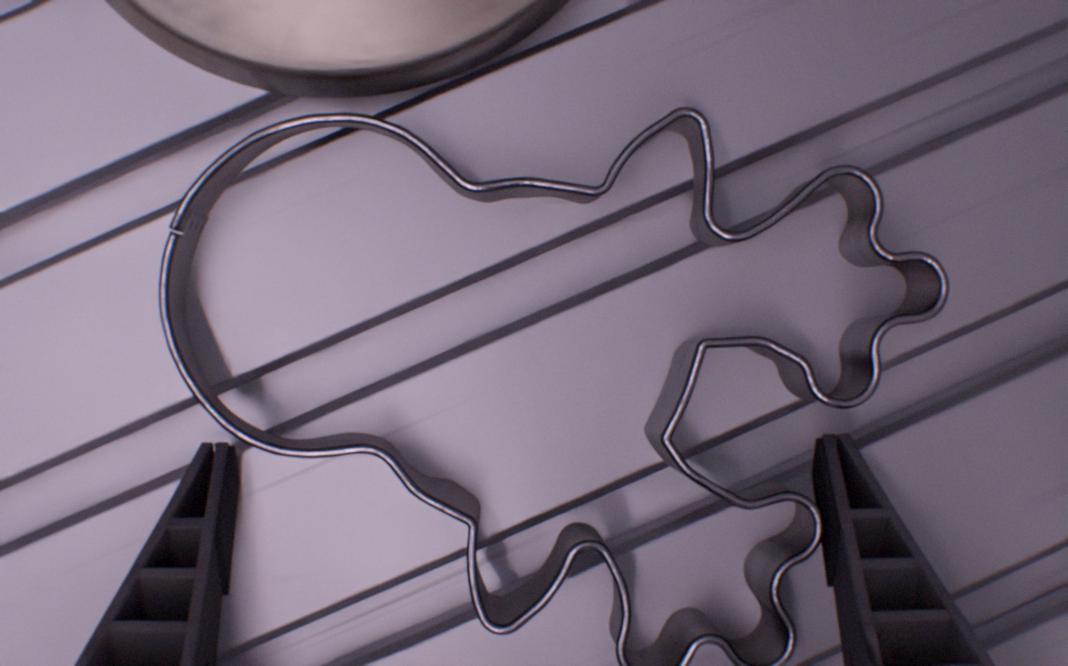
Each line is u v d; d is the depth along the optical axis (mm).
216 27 316
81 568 328
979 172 334
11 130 326
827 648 334
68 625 328
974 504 335
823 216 333
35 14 326
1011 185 334
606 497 344
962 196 334
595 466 331
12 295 327
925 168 333
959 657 287
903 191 333
